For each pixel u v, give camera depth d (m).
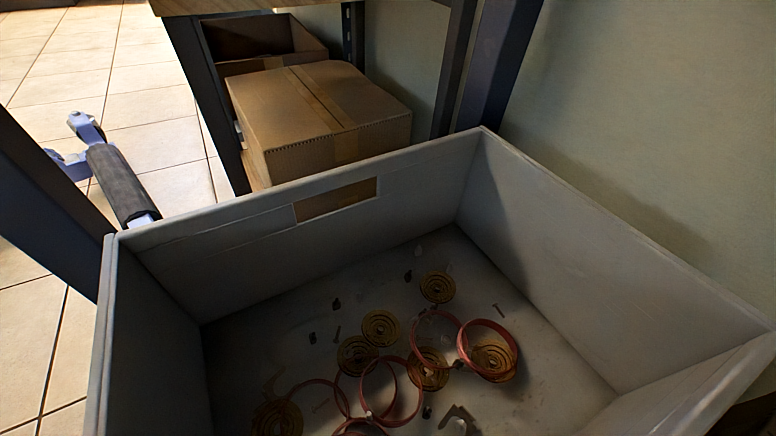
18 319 0.574
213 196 0.817
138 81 1.295
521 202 0.355
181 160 0.923
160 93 1.225
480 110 0.402
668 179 0.307
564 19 0.346
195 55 0.310
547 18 0.362
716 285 0.227
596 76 0.335
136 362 0.207
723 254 0.289
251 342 0.350
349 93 0.590
